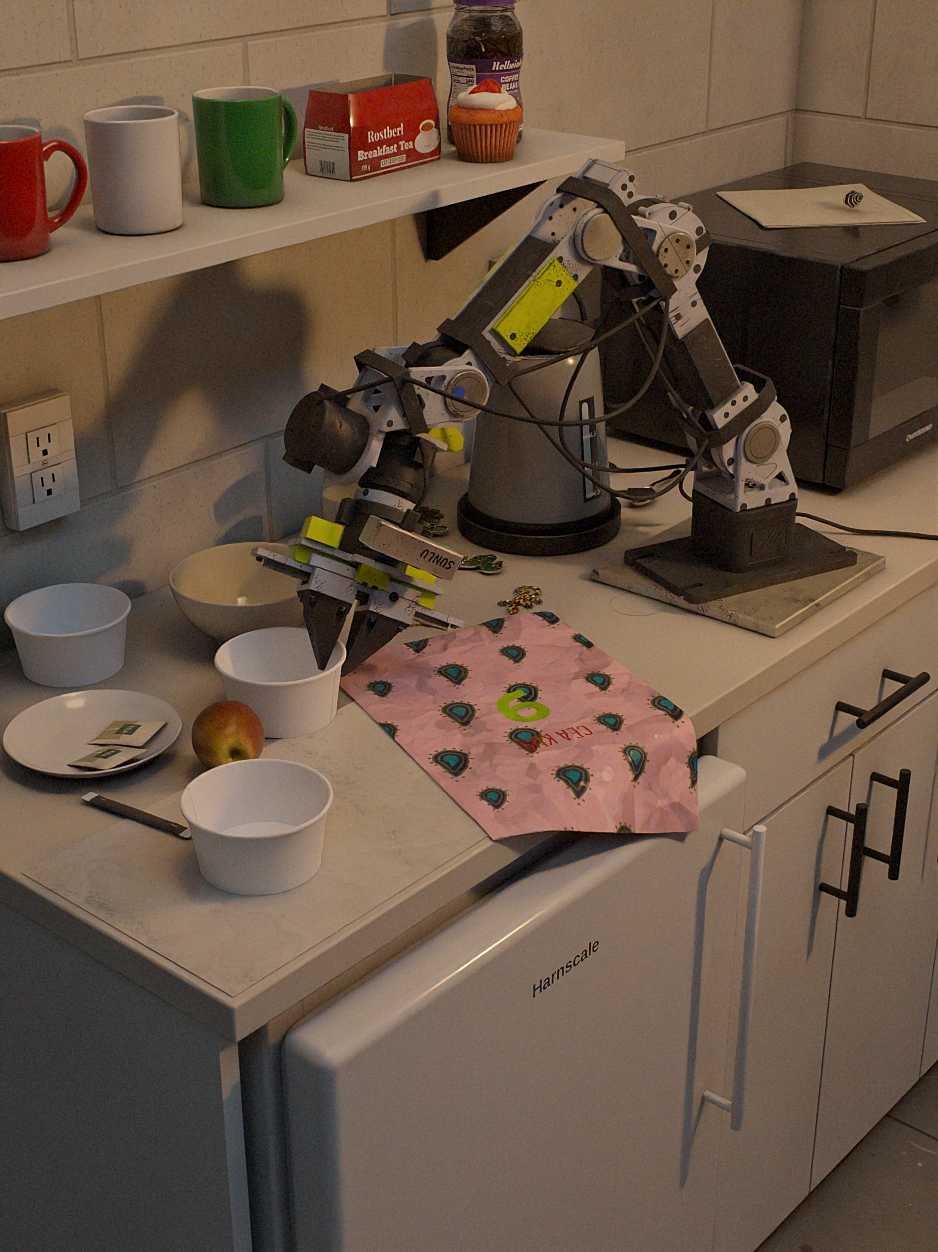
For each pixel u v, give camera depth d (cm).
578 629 175.8
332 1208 133.4
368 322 198.3
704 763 165.0
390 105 174.4
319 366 194.3
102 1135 143.4
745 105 243.0
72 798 147.4
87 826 143.5
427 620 163.1
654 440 224.7
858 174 238.3
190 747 155.0
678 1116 173.4
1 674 167.6
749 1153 200.2
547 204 163.1
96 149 150.8
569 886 147.2
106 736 154.4
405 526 155.1
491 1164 148.6
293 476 196.0
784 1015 196.9
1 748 155.0
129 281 145.7
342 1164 132.1
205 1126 132.2
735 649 171.7
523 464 189.6
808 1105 209.5
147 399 177.1
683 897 161.4
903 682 189.8
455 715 159.6
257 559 157.9
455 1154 143.8
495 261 210.4
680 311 167.4
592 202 165.9
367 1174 134.9
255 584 178.4
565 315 225.4
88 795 146.7
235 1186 133.4
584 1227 164.8
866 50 242.9
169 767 151.9
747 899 181.6
